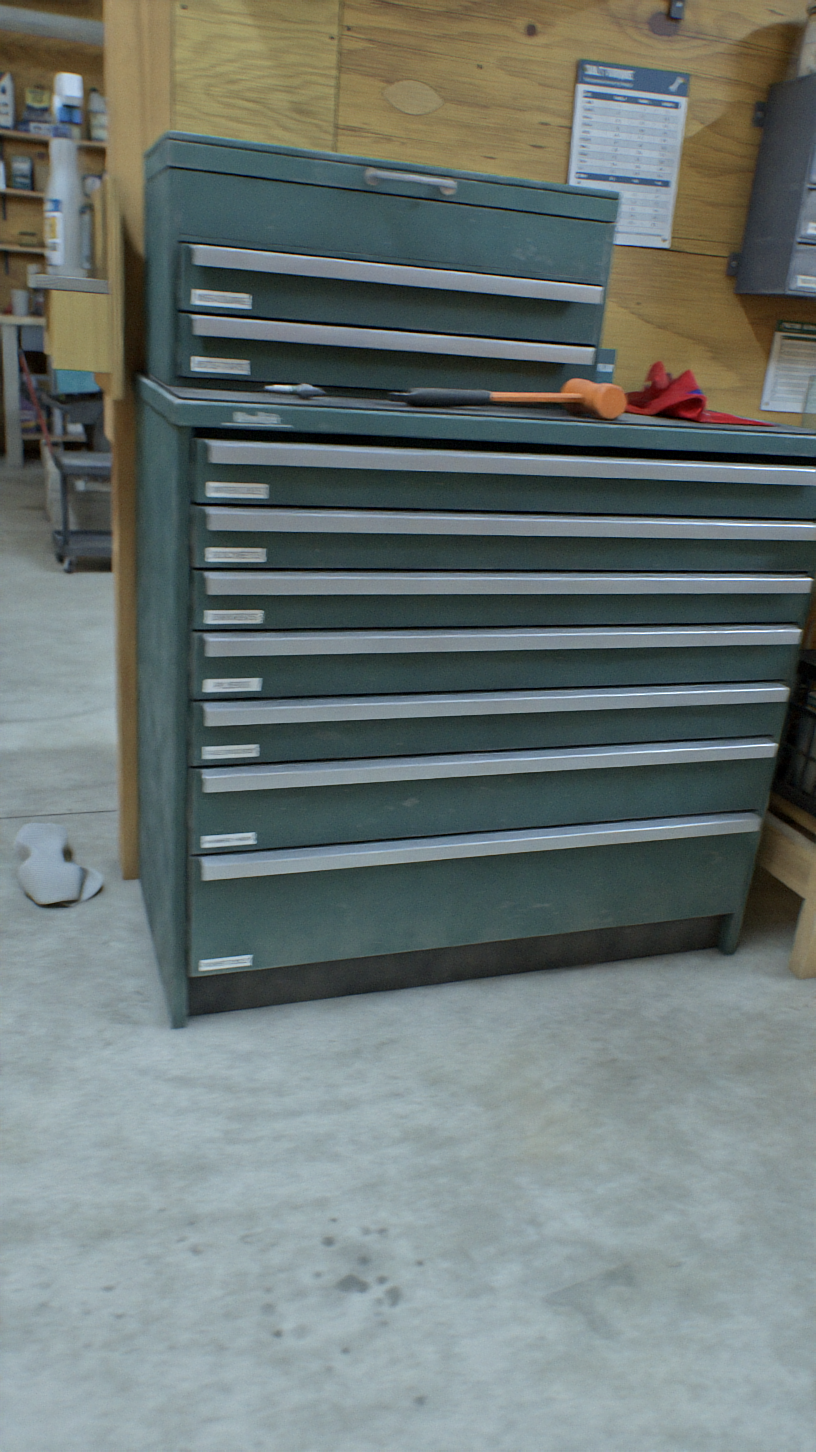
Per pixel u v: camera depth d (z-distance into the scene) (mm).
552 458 1521
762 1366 1224
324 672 1552
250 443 1392
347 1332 1221
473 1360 1201
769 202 1981
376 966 1818
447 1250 1341
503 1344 1223
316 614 1516
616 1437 1131
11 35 6394
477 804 1719
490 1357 1207
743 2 1901
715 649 1762
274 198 1459
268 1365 1175
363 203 1498
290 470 1432
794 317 2153
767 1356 1237
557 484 1565
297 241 1487
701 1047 1769
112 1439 1086
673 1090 1662
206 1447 1086
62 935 1922
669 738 1797
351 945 1738
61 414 6735
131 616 1938
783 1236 1406
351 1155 1478
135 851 2105
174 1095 1560
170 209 1423
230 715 1501
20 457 6689
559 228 1599
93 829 2308
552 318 1634
